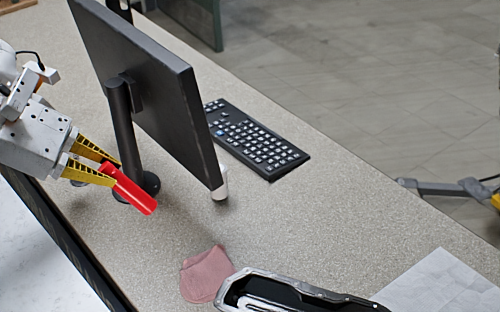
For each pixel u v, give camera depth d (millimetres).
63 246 1736
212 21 3791
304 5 4407
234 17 4311
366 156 3040
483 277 1233
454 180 2870
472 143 3079
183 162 1349
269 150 1560
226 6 4456
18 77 906
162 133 1361
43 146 919
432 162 2979
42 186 1524
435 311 1175
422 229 1346
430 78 3570
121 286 1262
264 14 4324
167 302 1225
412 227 1352
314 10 4337
